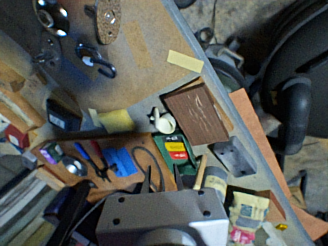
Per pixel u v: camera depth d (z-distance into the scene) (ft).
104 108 1.804
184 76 1.351
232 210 1.905
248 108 1.644
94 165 2.377
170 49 1.263
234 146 1.475
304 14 2.372
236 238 2.247
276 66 2.208
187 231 0.522
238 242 2.310
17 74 1.870
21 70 1.840
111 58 1.444
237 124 1.463
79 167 2.463
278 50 2.201
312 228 2.477
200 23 3.866
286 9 3.311
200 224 0.517
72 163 2.550
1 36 1.651
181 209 0.564
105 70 1.530
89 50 1.459
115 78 1.548
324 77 1.955
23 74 1.867
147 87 1.505
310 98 1.948
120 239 0.520
